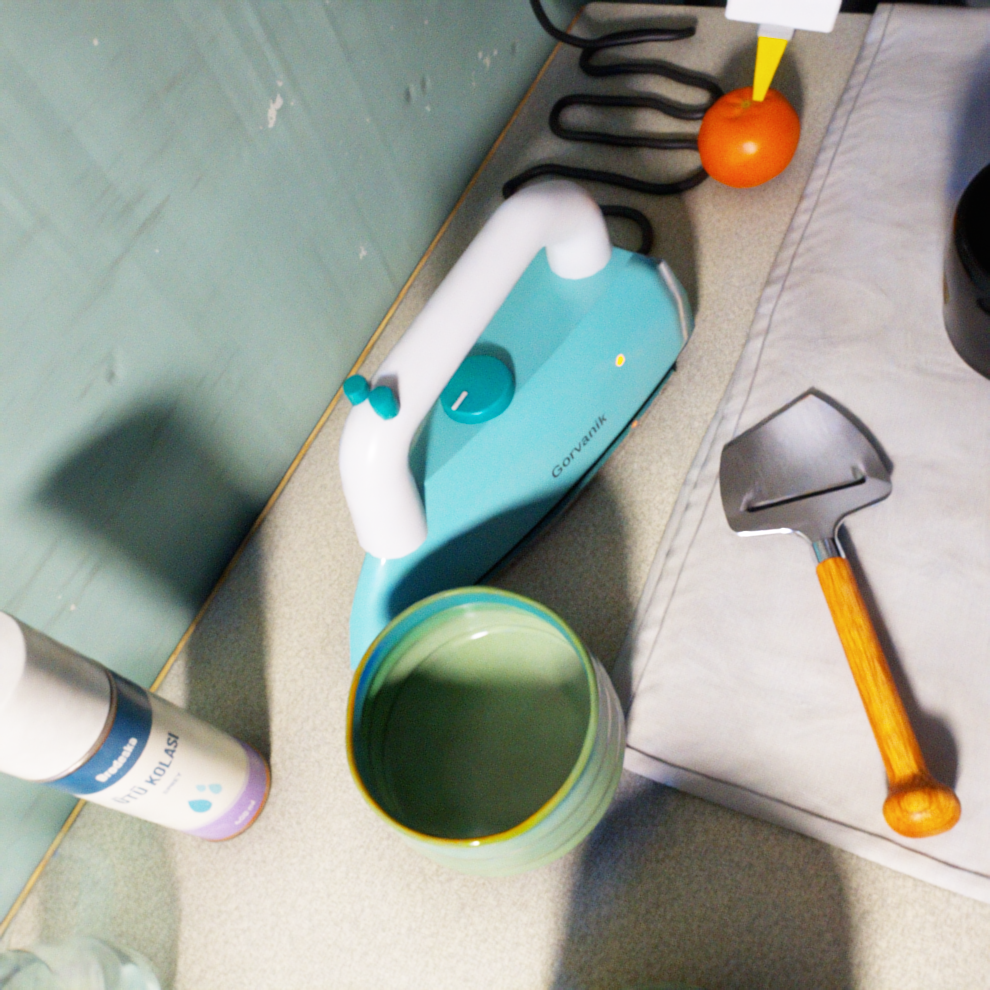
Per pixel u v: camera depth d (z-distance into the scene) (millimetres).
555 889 419
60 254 413
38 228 401
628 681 456
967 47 611
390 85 581
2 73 369
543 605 408
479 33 651
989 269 496
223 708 511
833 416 493
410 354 414
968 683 415
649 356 510
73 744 349
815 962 379
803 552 467
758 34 468
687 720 439
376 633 476
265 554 557
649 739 439
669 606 470
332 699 496
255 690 512
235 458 552
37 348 416
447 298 422
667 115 658
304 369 585
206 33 449
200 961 445
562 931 410
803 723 425
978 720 407
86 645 490
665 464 515
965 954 367
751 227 586
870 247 551
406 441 416
